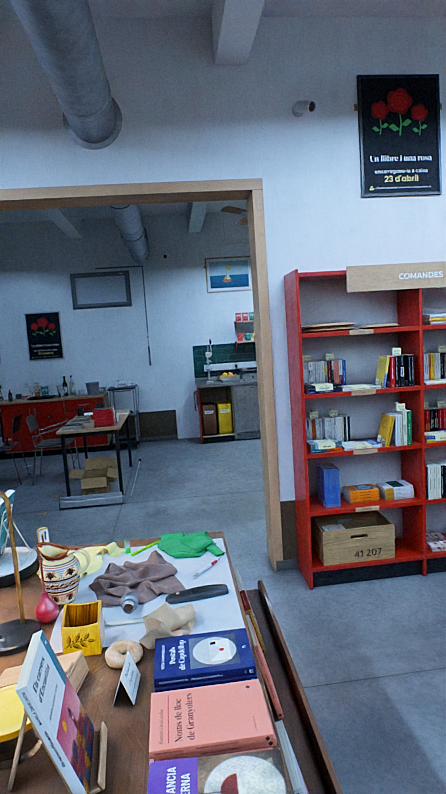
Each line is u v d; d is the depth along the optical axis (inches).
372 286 114.53
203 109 118.70
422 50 122.23
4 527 61.70
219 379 307.58
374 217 125.67
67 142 116.50
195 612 49.26
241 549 147.89
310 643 100.96
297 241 124.42
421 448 120.99
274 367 127.39
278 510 131.17
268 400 127.62
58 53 79.57
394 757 72.46
